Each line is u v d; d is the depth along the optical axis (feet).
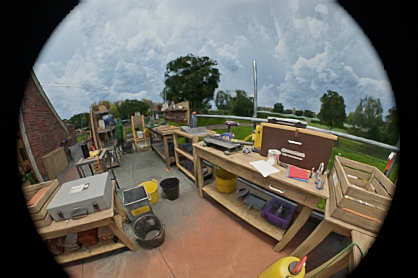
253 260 2.141
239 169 2.952
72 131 8.827
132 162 8.850
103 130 6.377
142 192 3.770
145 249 2.389
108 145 7.460
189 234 3.268
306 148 2.144
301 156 2.275
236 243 2.853
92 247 1.435
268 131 2.926
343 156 23.862
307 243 1.196
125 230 2.887
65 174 5.015
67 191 1.381
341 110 66.763
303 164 2.248
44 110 3.327
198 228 3.549
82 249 1.192
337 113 71.774
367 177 0.966
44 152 3.387
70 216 1.088
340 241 1.439
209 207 4.640
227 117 5.870
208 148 4.023
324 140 1.745
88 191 1.677
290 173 2.074
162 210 4.308
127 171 7.281
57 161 4.737
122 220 3.011
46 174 3.245
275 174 2.220
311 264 1.338
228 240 3.004
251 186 5.247
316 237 1.073
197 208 4.578
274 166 2.573
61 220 0.888
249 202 3.763
